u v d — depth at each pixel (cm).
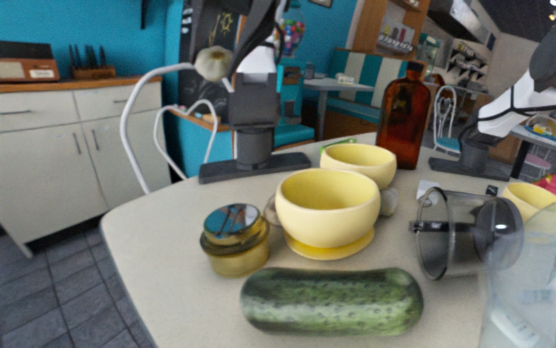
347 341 17.1
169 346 8.1
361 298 15.6
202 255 15.4
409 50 332.4
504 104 44.1
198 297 12.4
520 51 779.3
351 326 15.5
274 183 30.3
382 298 16.2
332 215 21.0
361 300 15.5
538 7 454.2
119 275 7.7
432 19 372.3
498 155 400.3
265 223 19.1
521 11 508.6
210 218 14.5
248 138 26.7
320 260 22.8
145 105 51.2
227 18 52.9
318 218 20.3
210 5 10.3
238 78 21.4
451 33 465.2
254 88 23.5
